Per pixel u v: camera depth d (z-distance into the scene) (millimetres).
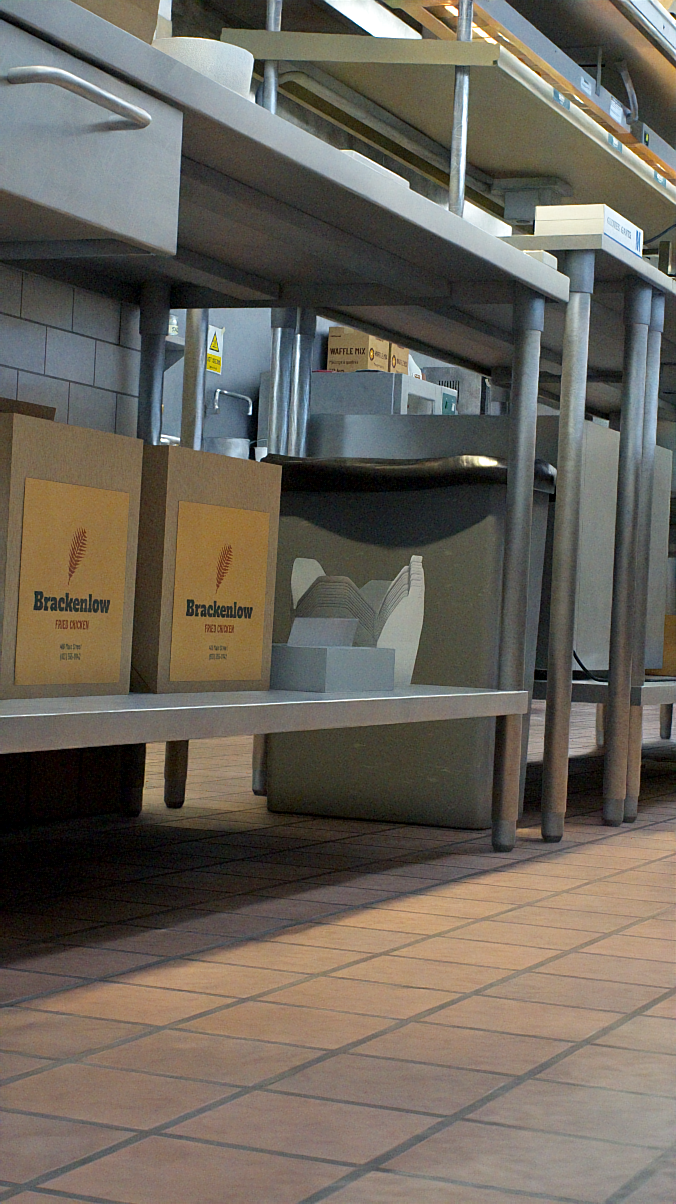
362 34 7325
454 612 3589
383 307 4321
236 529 2703
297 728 2504
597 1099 1595
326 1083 1605
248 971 2084
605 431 4170
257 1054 1697
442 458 3577
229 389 9536
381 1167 1369
